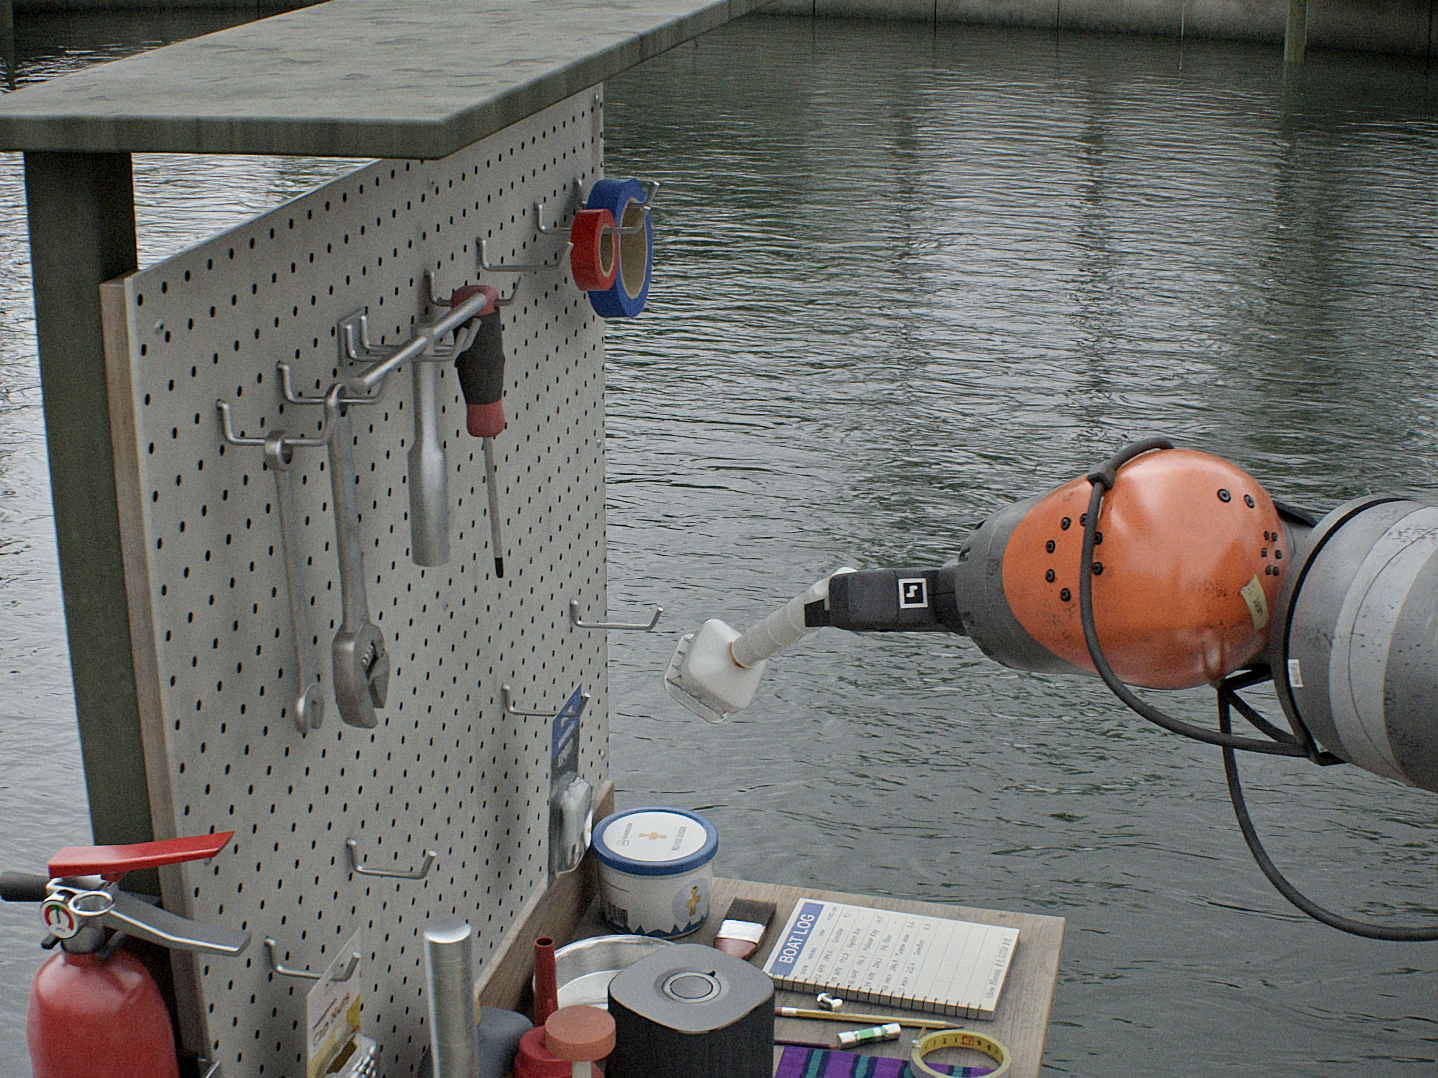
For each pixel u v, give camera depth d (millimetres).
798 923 1873
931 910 1915
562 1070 1400
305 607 1117
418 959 1462
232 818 1141
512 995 1703
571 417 1714
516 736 1645
